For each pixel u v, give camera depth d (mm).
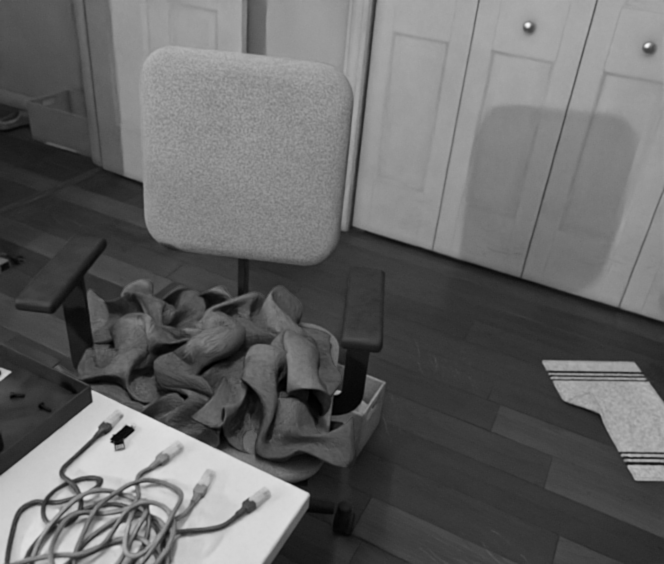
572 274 2472
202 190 1334
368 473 1688
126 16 2664
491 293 2486
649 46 2001
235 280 2415
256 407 1161
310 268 2531
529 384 2047
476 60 2285
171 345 1232
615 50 2076
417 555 1496
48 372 857
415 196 2628
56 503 698
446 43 2311
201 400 1107
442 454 1766
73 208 2789
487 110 2350
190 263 2489
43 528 681
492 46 2240
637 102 2115
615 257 2369
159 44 2642
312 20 2465
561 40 2134
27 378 866
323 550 1487
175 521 672
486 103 2343
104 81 2878
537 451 1805
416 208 2650
